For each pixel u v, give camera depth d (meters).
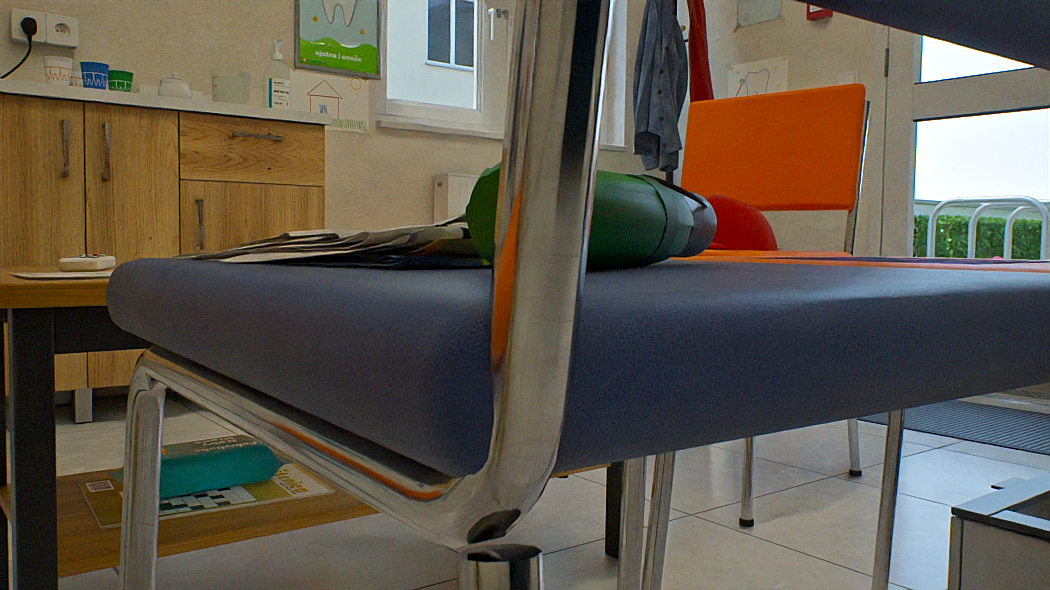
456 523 0.210
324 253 0.416
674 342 0.225
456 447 0.197
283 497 1.104
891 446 1.124
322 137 2.567
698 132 2.060
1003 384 0.334
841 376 0.264
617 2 3.936
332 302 0.257
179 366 0.425
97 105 2.193
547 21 0.175
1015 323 0.330
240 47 2.844
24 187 2.104
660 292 0.245
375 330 0.226
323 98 3.029
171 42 2.712
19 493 0.838
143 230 2.275
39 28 2.453
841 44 3.249
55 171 2.143
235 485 1.136
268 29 2.898
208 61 2.784
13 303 0.803
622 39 3.916
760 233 1.738
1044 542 1.100
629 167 3.953
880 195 3.135
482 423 0.194
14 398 0.832
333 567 1.303
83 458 1.915
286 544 1.398
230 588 1.220
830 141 1.833
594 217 0.385
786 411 0.253
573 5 0.174
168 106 2.278
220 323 0.328
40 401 0.845
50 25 2.469
